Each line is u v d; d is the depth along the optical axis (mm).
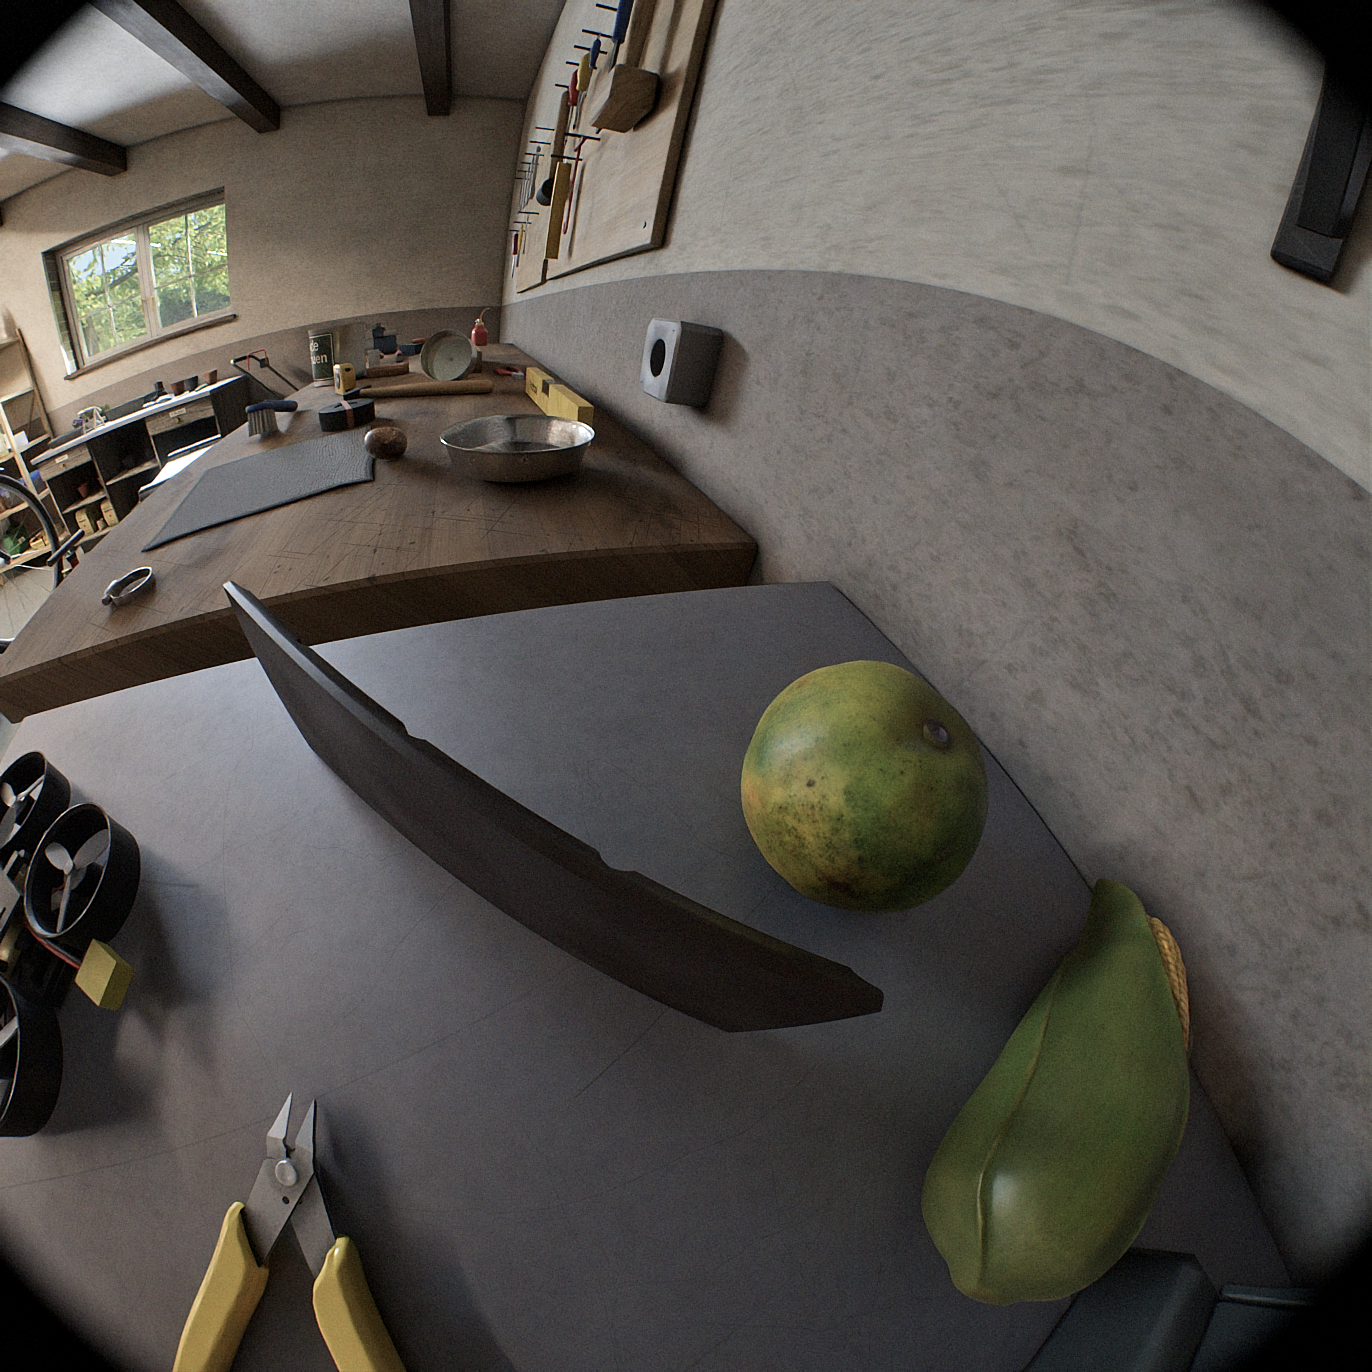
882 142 126
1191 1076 59
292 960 78
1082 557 134
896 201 143
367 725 61
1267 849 61
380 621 253
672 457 462
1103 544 124
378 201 1364
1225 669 82
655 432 489
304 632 228
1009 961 113
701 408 387
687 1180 63
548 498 346
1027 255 103
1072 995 73
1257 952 55
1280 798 59
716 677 194
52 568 1096
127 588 175
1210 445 70
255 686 137
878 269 177
